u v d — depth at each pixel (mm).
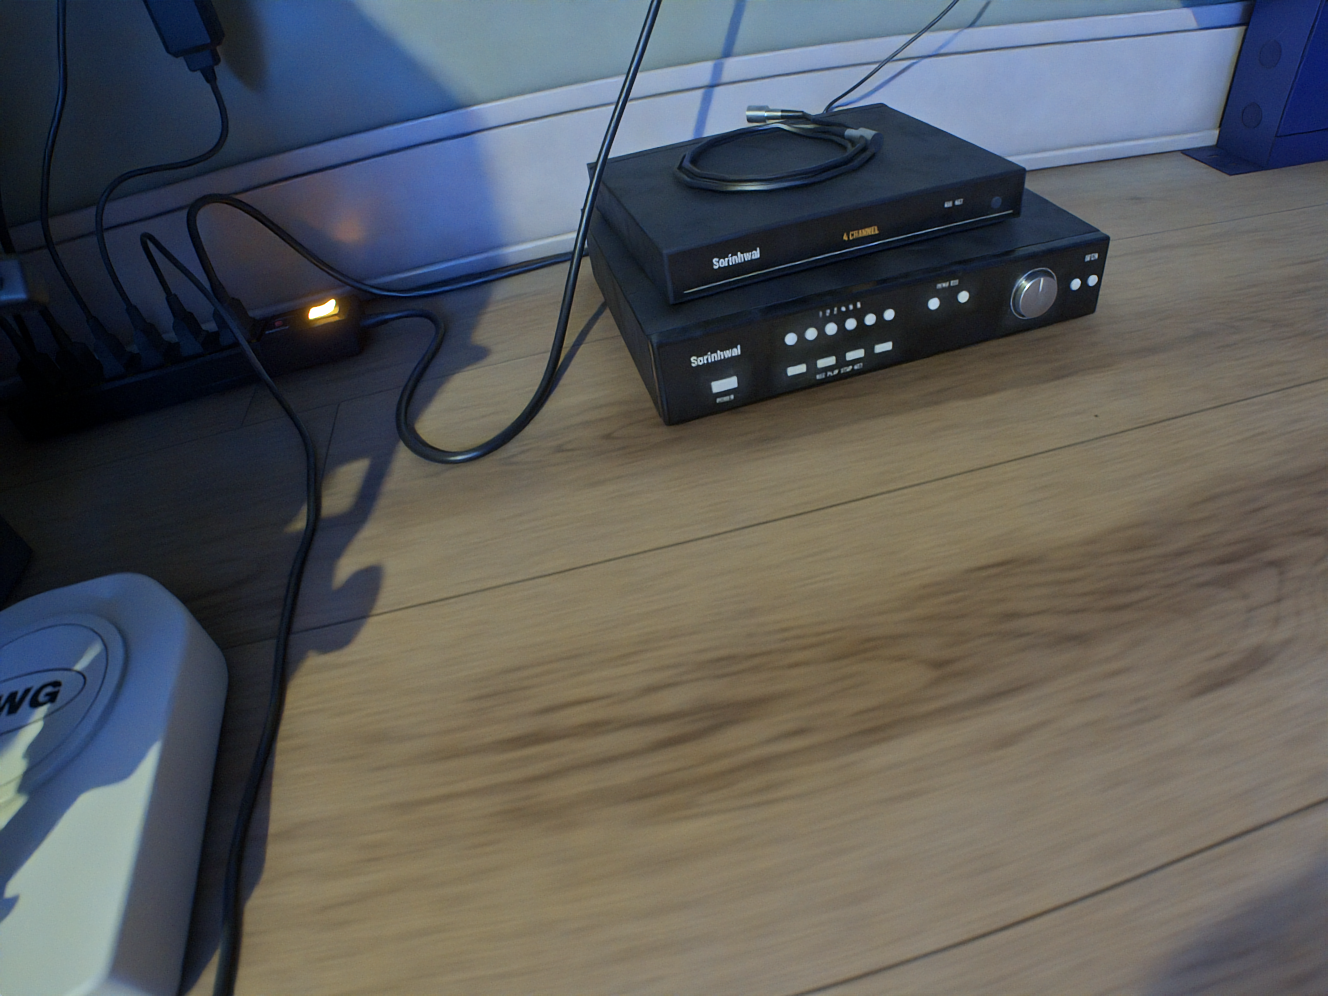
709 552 403
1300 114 672
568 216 691
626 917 268
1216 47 703
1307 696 292
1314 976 219
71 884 246
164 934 254
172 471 522
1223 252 584
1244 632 321
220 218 617
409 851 295
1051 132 732
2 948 231
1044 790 283
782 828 288
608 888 277
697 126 663
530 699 346
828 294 459
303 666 374
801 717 324
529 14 588
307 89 583
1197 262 575
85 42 521
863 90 671
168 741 296
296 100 587
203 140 587
